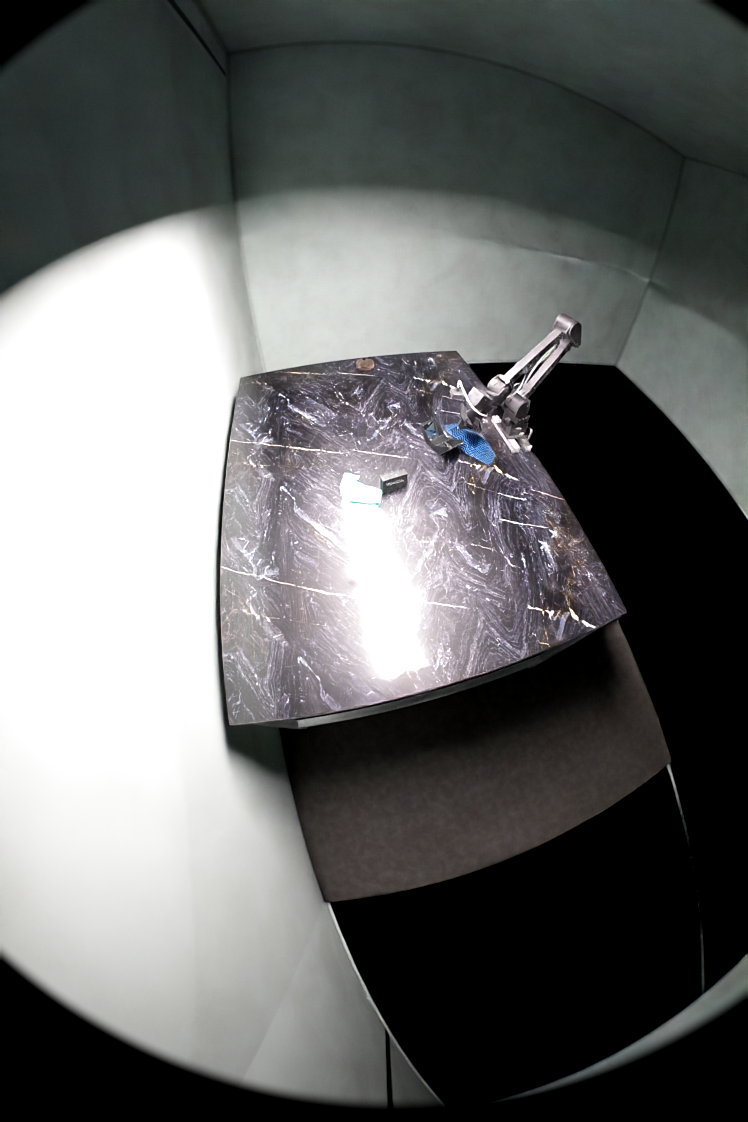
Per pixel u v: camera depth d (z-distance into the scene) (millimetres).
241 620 935
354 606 988
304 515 1177
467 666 890
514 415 1314
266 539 1111
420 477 1305
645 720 1450
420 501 1235
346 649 909
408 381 1711
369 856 1073
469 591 1031
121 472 659
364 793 1286
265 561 1061
